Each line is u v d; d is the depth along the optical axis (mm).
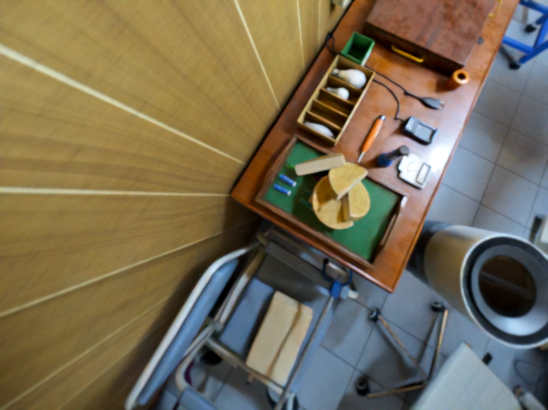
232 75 405
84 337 396
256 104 552
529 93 1697
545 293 544
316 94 687
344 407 1253
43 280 270
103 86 223
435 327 1341
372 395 1190
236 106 472
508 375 1283
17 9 152
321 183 590
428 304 1370
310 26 613
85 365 444
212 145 463
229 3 316
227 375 1292
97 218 295
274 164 676
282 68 585
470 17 717
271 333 868
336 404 1257
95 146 246
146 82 262
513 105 1675
